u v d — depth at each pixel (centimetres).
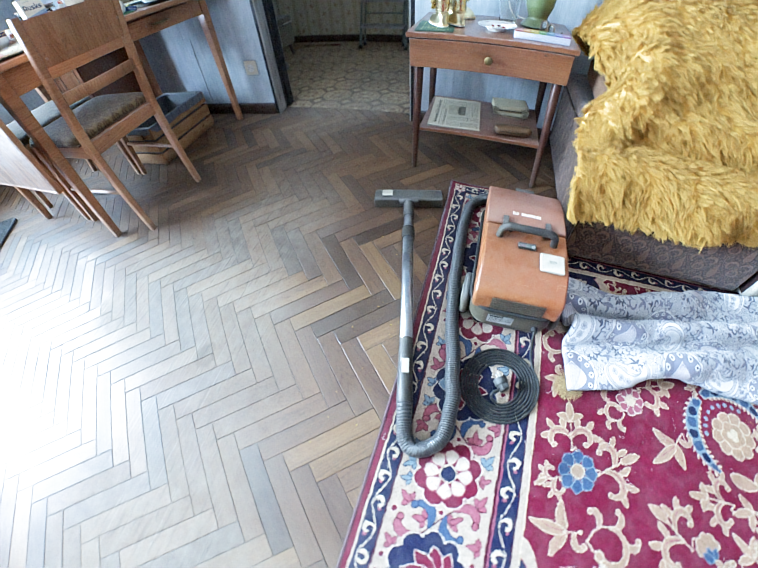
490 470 69.6
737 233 74.0
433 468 70.8
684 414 72.5
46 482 67.1
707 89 65.6
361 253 114.0
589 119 80.2
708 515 57.8
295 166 150.2
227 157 161.3
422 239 117.0
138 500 65.9
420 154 151.4
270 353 91.7
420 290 103.6
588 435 72.3
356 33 289.2
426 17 114.2
